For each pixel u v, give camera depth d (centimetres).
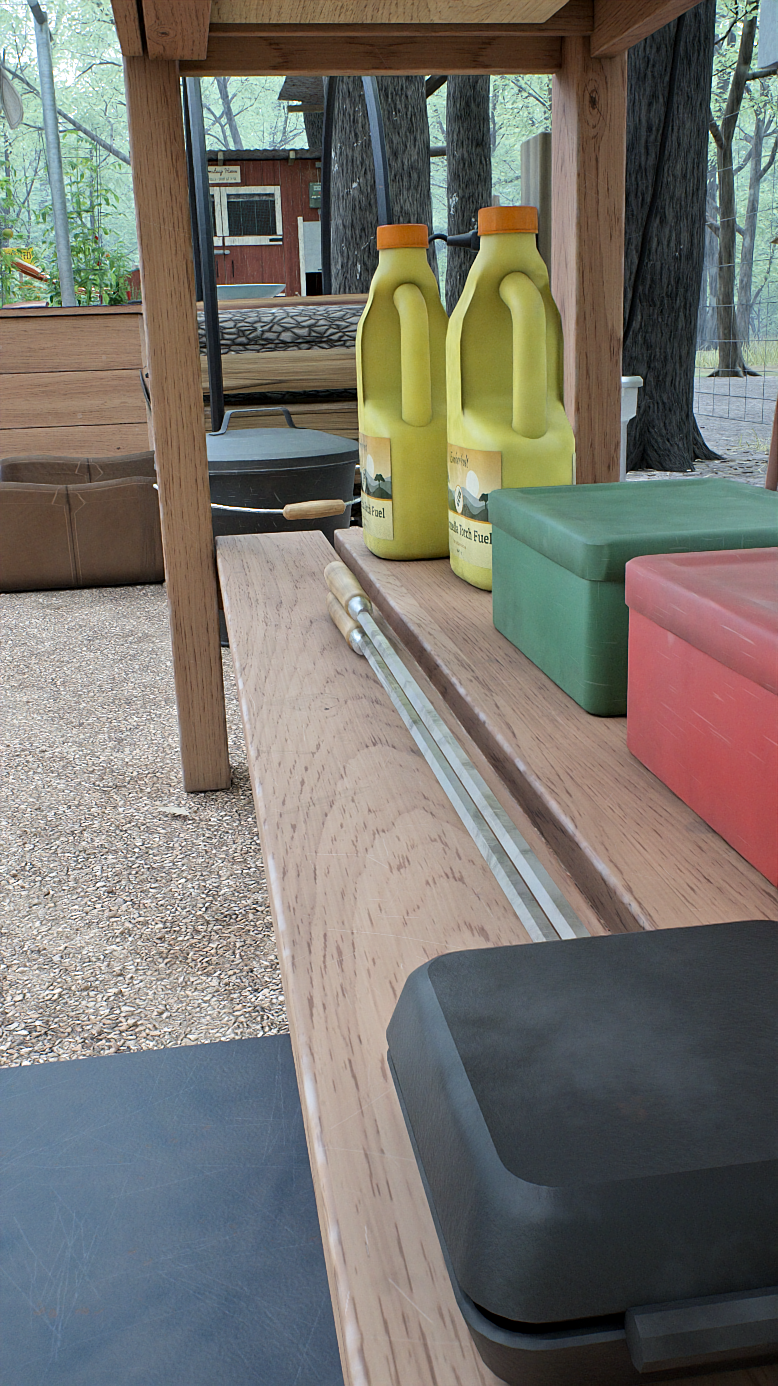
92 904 100.1
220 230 1094.1
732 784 45.8
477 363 92.6
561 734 60.6
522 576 73.4
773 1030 26.7
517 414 89.5
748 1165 22.5
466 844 48.0
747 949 30.2
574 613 63.7
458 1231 23.0
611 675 62.1
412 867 46.1
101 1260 58.3
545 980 29.1
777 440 318.9
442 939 40.6
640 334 371.1
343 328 210.6
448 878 45.1
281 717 64.7
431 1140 25.6
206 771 123.2
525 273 90.6
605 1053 26.1
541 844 47.8
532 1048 26.3
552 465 90.1
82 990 86.9
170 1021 82.6
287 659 76.2
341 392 238.8
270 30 105.5
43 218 693.0
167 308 111.2
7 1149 66.5
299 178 1092.9
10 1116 69.4
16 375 349.3
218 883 103.1
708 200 1488.0
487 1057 26.1
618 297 117.1
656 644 52.5
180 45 100.7
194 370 113.0
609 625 61.4
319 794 53.8
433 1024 27.6
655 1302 21.8
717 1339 21.2
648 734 54.3
